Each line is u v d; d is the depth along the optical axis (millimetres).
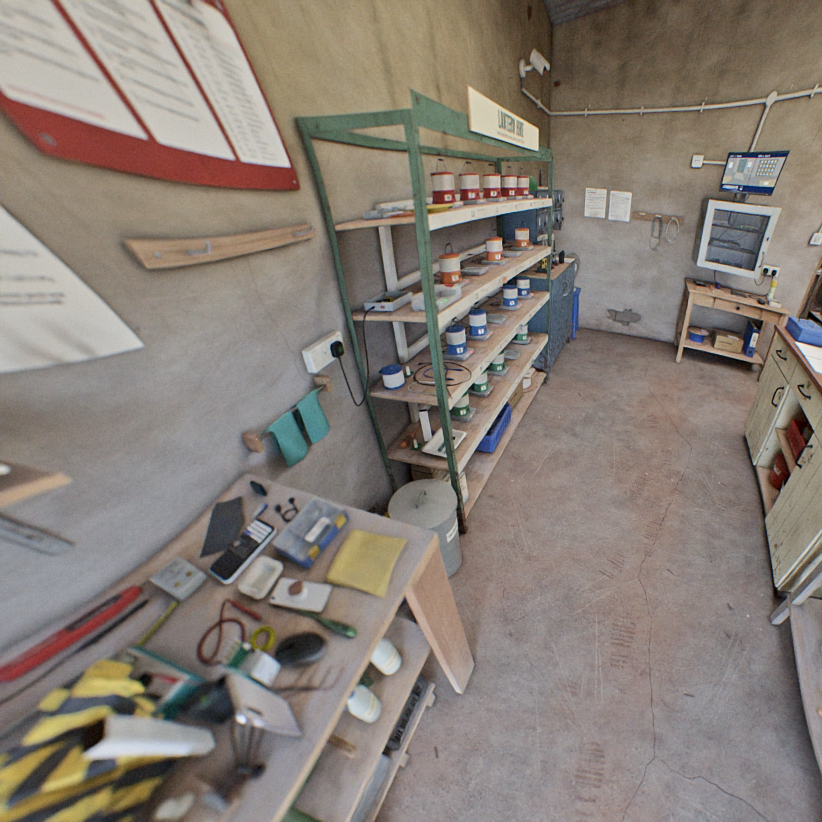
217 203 747
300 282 1036
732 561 1840
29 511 598
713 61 2322
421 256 1063
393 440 1854
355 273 1269
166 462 766
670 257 3338
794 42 2214
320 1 900
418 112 817
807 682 1162
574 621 1629
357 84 1019
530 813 1052
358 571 764
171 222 684
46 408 589
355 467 1592
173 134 663
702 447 2558
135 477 711
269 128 804
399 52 1149
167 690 519
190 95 680
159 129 647
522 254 2115
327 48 923
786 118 2386
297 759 488
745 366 3644
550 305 2758
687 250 3230
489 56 1697
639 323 3937
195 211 715
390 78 1131
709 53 2308
